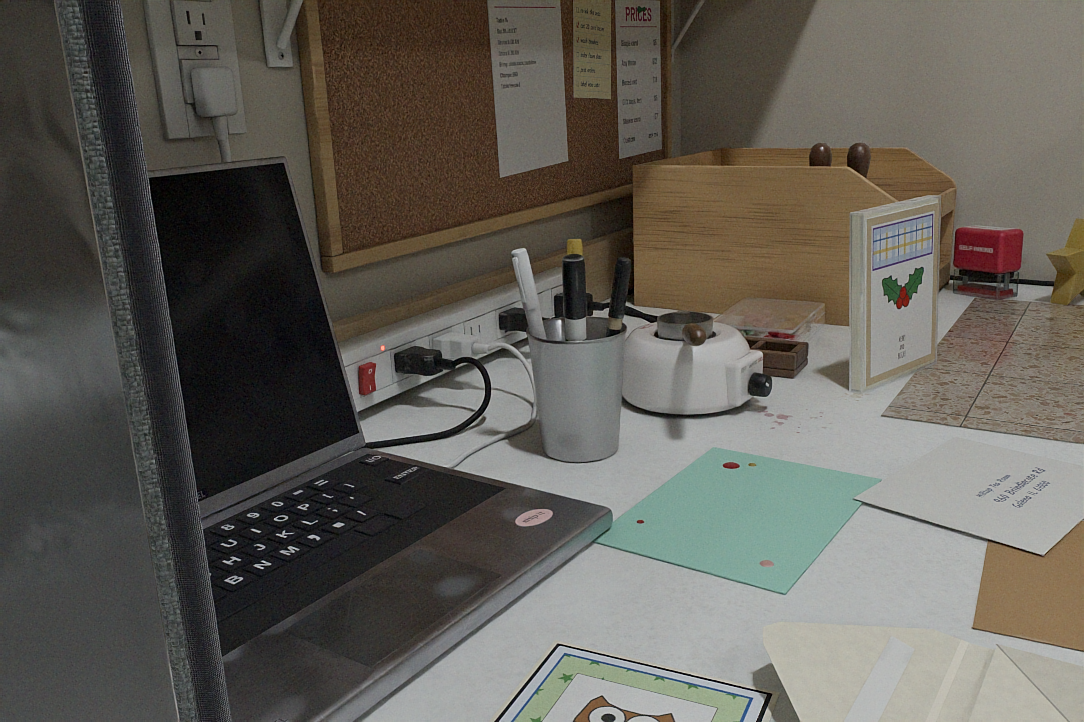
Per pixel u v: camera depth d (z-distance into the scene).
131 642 0.193
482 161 0.969
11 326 0.186
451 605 0.471
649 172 1.092
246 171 0.632
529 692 0.426
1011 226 1.194
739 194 1.041
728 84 1.334
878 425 0.730
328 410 0.664
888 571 0.518
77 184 0.163
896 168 1.183
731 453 0.683
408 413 0.802
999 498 0.594
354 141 0.811
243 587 0.498
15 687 0.225
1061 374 0.824
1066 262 1.036
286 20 0.723
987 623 0.465
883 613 0.478
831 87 1.263
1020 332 0.957
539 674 0.438
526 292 0.670
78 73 0.157
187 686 0.190
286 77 0.754
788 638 0.423
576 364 0.655
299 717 0.393
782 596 0.498
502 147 0.995
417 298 0.883
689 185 1.070
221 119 0.678
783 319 1.050
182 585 0.184
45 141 0.164
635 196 1.109
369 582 0.497
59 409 0.184
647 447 0.706
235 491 0.600
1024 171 1.171
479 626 0.482
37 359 0.184
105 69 0.158
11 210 0.175
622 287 0.667
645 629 0.473
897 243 0.797
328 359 0.669
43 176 0.167
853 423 0.736
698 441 0.713
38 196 0.170
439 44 0.892
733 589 0.506
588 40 1.118
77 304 0.172
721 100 1.345
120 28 0.158
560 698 0.421
